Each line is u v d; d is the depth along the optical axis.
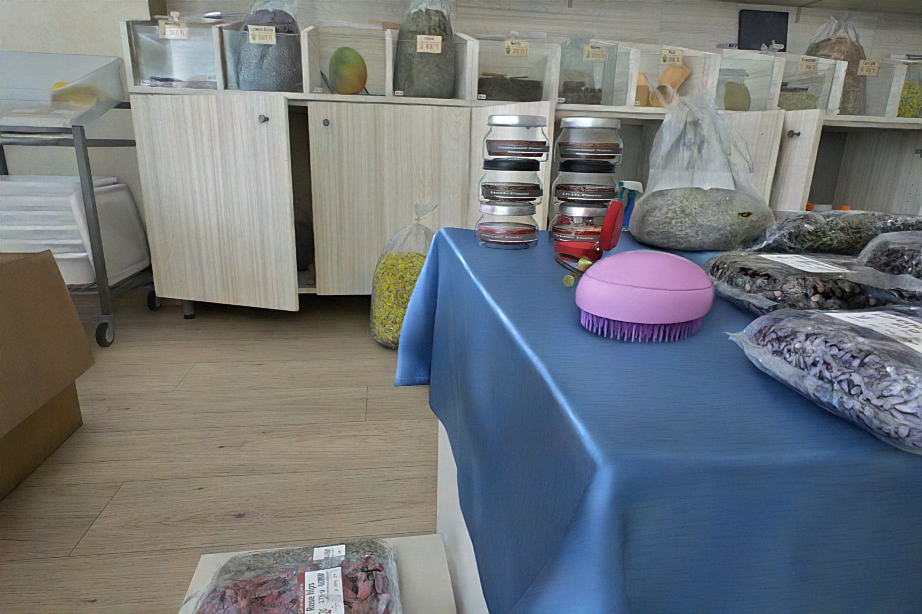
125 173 1.925
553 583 0.199
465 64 1.741
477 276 0.470
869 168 2.320
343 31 1.957
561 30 2.134
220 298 1.726
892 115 1.962
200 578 0.576
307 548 0.578
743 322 0.365
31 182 1.555
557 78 1.767
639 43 2.188
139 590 0.763
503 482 0.340
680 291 0.314
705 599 0.209
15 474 0.971
